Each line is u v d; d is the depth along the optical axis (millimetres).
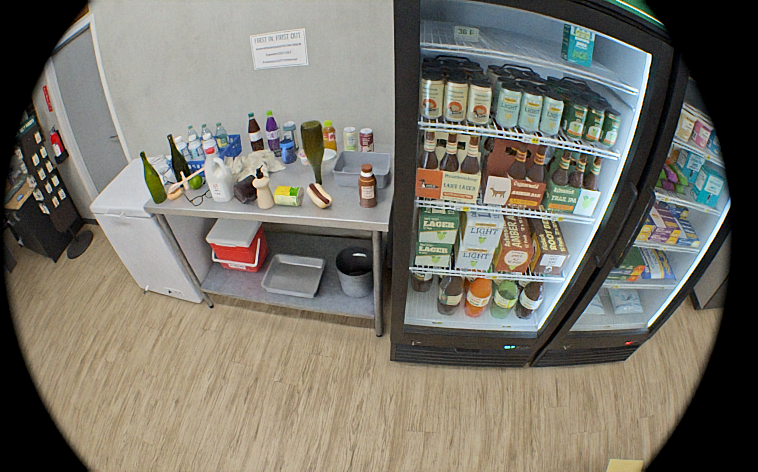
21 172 2423
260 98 1624
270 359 1765
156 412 1438
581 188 935
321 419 1503
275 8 1256
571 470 1110
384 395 1598
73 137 2022
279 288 1769
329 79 1508
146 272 1909
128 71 1516
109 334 1806
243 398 1575
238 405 1541
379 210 1270
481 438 1367
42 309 1884
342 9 1241
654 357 1470
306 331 1905
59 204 2114
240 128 1772
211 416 1474
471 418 1459
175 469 1192
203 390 1590
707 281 1494
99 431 1236
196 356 1753
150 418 1401
